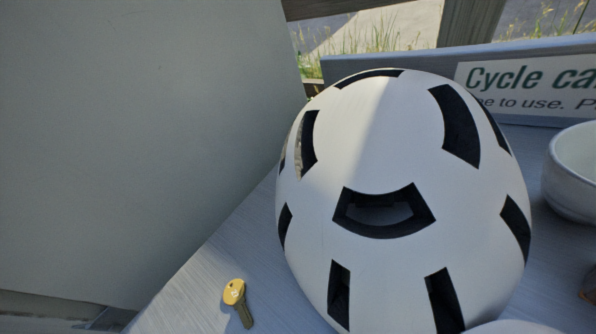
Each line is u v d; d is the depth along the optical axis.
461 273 0.112
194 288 0.238
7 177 0.194
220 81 0.301
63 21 0.192
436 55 0.253
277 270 0.223
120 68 0.223
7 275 0.212
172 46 0.249
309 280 0.146
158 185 0.280
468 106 0.149
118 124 0.233
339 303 0.150
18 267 0.215
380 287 0.115
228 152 0.344
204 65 0.280
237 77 0.319
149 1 0.226
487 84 0.246
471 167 0.124
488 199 0.119
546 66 0.214
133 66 0.229
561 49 0.203
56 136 0.205
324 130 0.165
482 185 0.121
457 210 0.116
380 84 0.174
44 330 0.288
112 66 0.218
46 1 0.184
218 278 0.237
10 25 0.176
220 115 0.316
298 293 0.203
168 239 0.312
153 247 0.300
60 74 0.197
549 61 0.211
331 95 0.189
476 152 0.132
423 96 0.155
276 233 0.253
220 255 0.255
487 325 0.113
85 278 0.255
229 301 0.214
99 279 0.265
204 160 0.317
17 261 0.214
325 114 0.175
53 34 0.190
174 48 0.251
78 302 0.270
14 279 0.216
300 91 0.435
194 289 0.237
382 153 0.137
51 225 0.221
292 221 0.153
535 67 0.218
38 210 0.212
